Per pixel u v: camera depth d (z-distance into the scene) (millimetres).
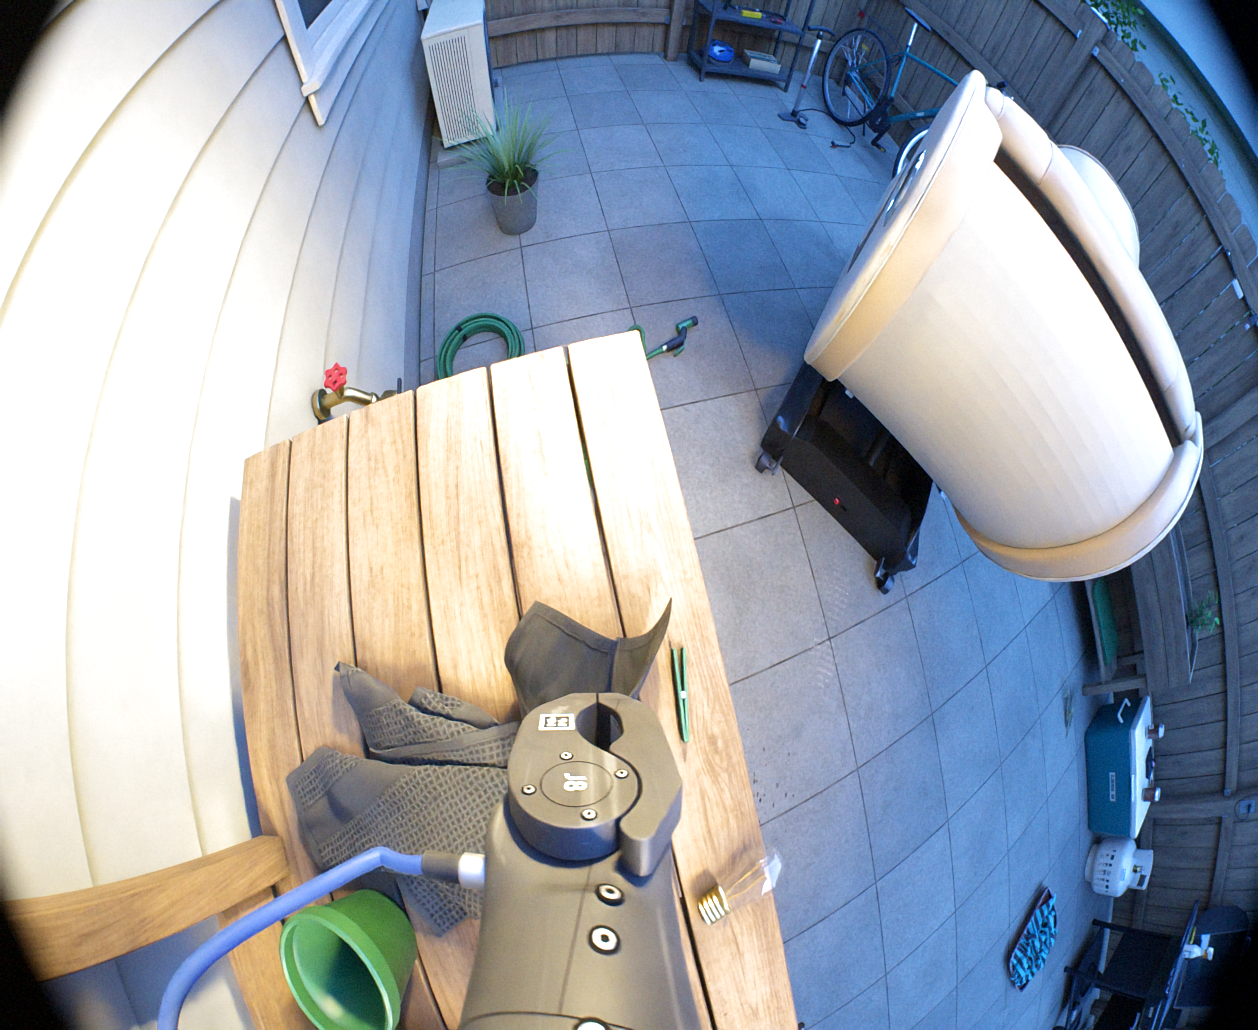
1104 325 314
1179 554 766
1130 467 342
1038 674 1273
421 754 300
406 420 400
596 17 1879
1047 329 382
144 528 223
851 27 2033
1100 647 1172
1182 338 642
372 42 838
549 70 2070
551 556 378
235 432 402
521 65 2085
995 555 773
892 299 543
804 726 1167
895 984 898
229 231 359
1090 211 274
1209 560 590
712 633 372
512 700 340
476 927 278
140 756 160
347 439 395
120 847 99
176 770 201
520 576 370
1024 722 1208
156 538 239
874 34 1641
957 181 369
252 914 61
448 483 387
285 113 456
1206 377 528
